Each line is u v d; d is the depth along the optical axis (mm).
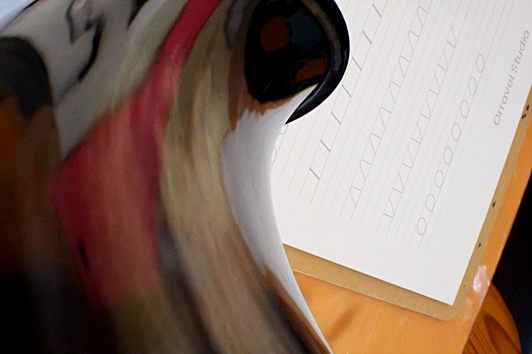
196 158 101
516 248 1236
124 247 78
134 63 114
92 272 74
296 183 311
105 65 111
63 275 72
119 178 88
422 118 354
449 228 385
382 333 377
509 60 391
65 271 73
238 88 128
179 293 75
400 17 331
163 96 109
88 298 70
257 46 144
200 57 126
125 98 104
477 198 396
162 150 97
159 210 86
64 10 127
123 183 88
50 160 87
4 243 74
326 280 338
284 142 303
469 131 380
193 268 80
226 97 122
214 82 123
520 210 1266
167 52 122
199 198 93
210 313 75
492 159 398
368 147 334
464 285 409
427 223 372
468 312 424
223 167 104
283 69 150
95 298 71
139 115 102
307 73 162
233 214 95
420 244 372
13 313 67
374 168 339
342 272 344
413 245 369
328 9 168
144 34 124
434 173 368
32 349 64
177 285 76
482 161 392
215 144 108
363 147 332
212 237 87
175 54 122
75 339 66
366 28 319
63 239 76
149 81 111
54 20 123
